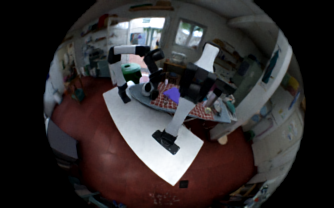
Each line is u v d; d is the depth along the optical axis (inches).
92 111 41.53
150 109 23.84
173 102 25.17
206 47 8.78
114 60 12.96
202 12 29.82
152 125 20.45
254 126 62.03
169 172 13.20
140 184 24.44
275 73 8.48
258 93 19.82
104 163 23.91
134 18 34.37
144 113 22.28
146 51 12.51
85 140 24.99
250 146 56.66
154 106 22.21
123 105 21.88
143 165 33.46
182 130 21.73
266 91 15.10
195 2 18.93
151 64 14.50
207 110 26.85
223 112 28.94
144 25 202.19
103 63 56.53
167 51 70.45
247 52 48.93
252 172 30.91
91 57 44.76
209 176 34.51
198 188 27.93
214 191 25.16
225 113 28.90
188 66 7.35
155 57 13.14
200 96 9.35
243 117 28.44
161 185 27.28
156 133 18.84
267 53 24.57
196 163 40.94
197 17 36.20
